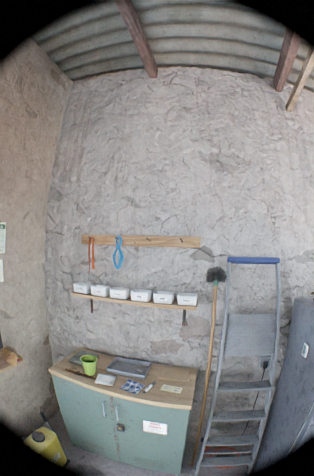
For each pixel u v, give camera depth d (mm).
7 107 1024
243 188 1390
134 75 1606
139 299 1368
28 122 1302
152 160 1538
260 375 1306
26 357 1331
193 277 1434
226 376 1361
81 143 1676
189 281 1435
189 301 1302
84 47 1252
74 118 1710
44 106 1437
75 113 1716
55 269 1669
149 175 1530
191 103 1488
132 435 996
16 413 1004
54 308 1669
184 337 1436
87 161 1645
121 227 1564
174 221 1490
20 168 1326
